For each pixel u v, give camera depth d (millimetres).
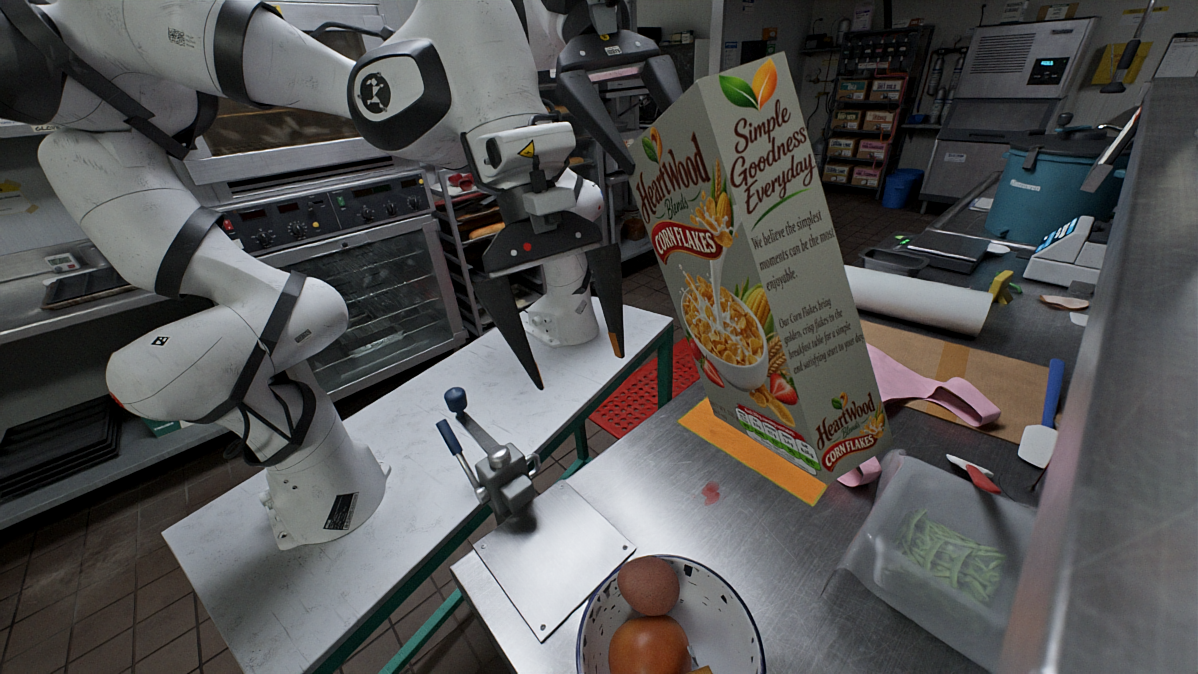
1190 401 138
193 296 2225
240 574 645
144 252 499
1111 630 86
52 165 483
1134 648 84
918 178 4780
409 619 1419
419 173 2077
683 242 404
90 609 1506
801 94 5636
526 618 555
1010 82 3810
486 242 3131
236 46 418
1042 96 3705
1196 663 81
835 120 5071
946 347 999
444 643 1353
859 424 348
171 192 529
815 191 317
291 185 1796
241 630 578
